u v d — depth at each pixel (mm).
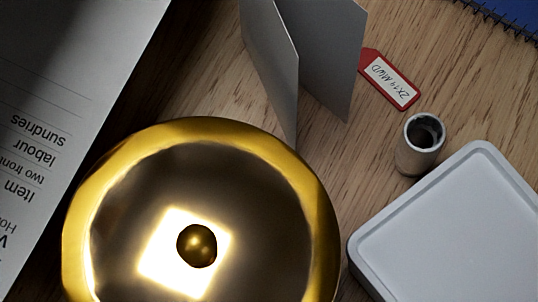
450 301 690
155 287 592
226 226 598
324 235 603
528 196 698
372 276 687
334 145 784
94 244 603
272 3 592
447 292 691
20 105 650
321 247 601
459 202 705
